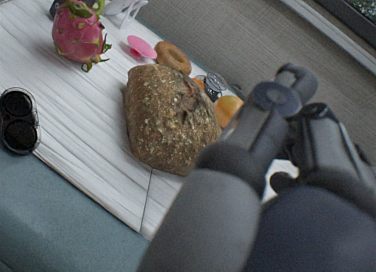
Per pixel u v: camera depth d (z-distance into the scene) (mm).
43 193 195
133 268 181
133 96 301
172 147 248
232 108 406
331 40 579
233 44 686
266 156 66
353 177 52
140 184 248
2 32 324
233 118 84
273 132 70
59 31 289
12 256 160
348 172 54
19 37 336
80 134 262
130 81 338
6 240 162
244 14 645
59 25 292
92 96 321
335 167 57
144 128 261
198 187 61
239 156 65
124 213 213
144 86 300
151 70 325
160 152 247
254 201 54
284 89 81
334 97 623
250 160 64
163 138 249
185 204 58
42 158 217
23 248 161
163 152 247
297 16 593
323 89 628
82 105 298
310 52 610
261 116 76
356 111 611
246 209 52
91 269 167
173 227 54
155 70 323
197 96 287
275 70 664
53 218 183
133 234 204
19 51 314
